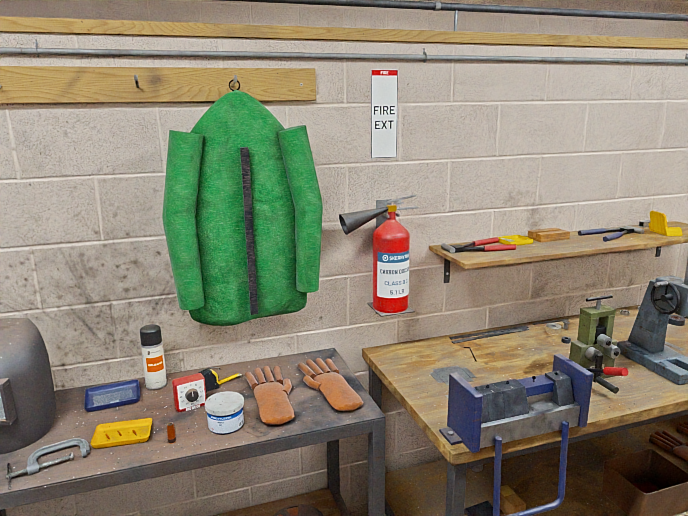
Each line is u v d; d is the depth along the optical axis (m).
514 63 2.005
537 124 2.101
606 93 2.166
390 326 2.119
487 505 1.993
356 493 2.271
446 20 5.047
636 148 2.283
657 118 2.278
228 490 2.077
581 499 2.074
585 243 2.082
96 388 1.744
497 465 1.475
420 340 2.150
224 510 2.090
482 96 1.997
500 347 2.080
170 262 1.790
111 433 1.524
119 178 1.676
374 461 1.623
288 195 1.755
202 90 1.670
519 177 2.136
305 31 1.732
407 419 2.259
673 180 2.393
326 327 2.032
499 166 2.095
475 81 1.973
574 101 2.132
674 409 1.692
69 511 1.895
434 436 1.546
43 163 1.601
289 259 1.821
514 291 2.269
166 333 1.845
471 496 2.097
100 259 1.718
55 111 1.578
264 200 1.712
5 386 1.381
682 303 1.775
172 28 1.610
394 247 1.882
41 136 1.582
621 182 2.304
